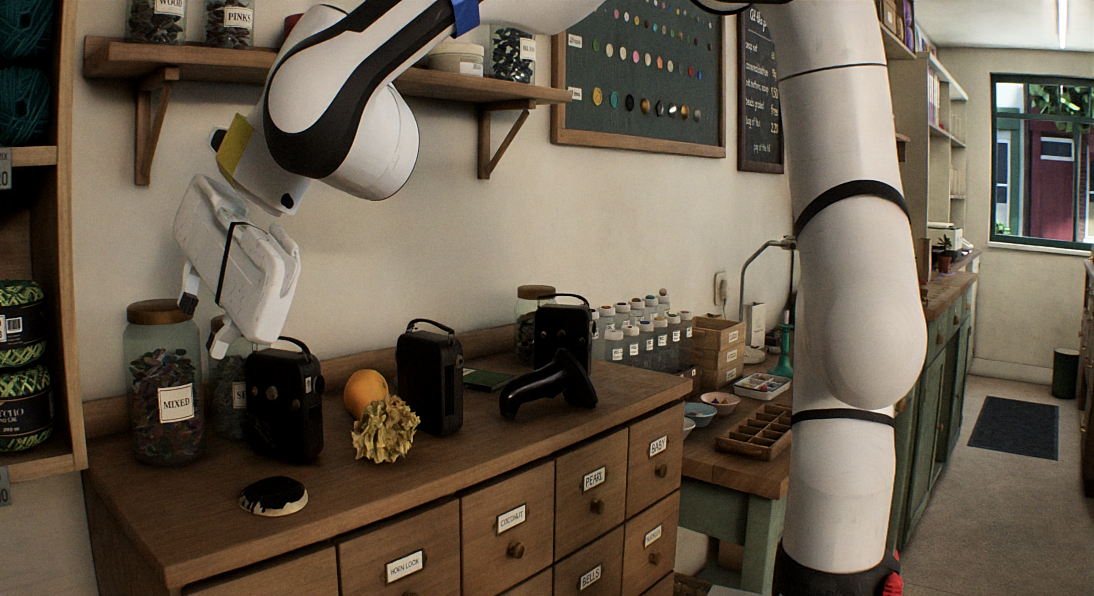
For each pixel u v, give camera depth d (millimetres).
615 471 1176
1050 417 4099
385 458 928
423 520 869
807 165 612
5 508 821
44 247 761
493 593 973
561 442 1058
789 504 663
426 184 1397
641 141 1899
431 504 893
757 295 2582
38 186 783
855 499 605
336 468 897
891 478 618
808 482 633
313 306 1224
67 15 672
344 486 844
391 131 660
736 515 1391
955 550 2628
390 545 832
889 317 523
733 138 2361
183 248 756
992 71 5095
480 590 953
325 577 763
